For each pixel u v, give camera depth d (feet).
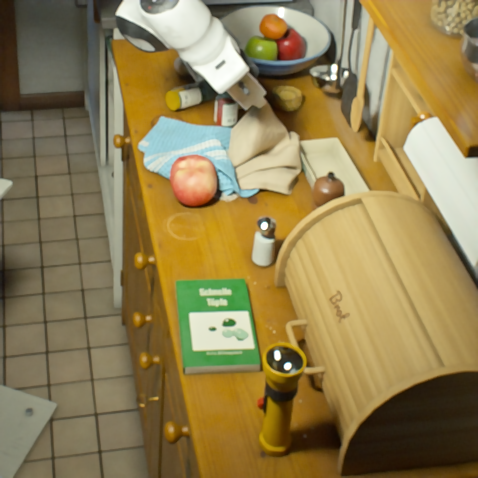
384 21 4.453
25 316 8.973
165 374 6.147
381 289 4.666
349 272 4.817
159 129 6.454
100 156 10.149
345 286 4.779
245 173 6.031
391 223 4.969
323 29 7.268
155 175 6.131
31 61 11.401
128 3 5.494
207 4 7.652
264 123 6.042
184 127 6.498
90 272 9.475
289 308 5.246
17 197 10.349
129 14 5.457
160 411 6.446
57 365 8.526
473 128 3.776
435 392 4.239
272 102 6.820
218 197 5.983
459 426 4.386
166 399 6.135
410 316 4.507
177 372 4.920
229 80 5.398
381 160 5.895
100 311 9.063
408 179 5.708
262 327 5.124
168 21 5.220
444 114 3.863
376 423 4.279
